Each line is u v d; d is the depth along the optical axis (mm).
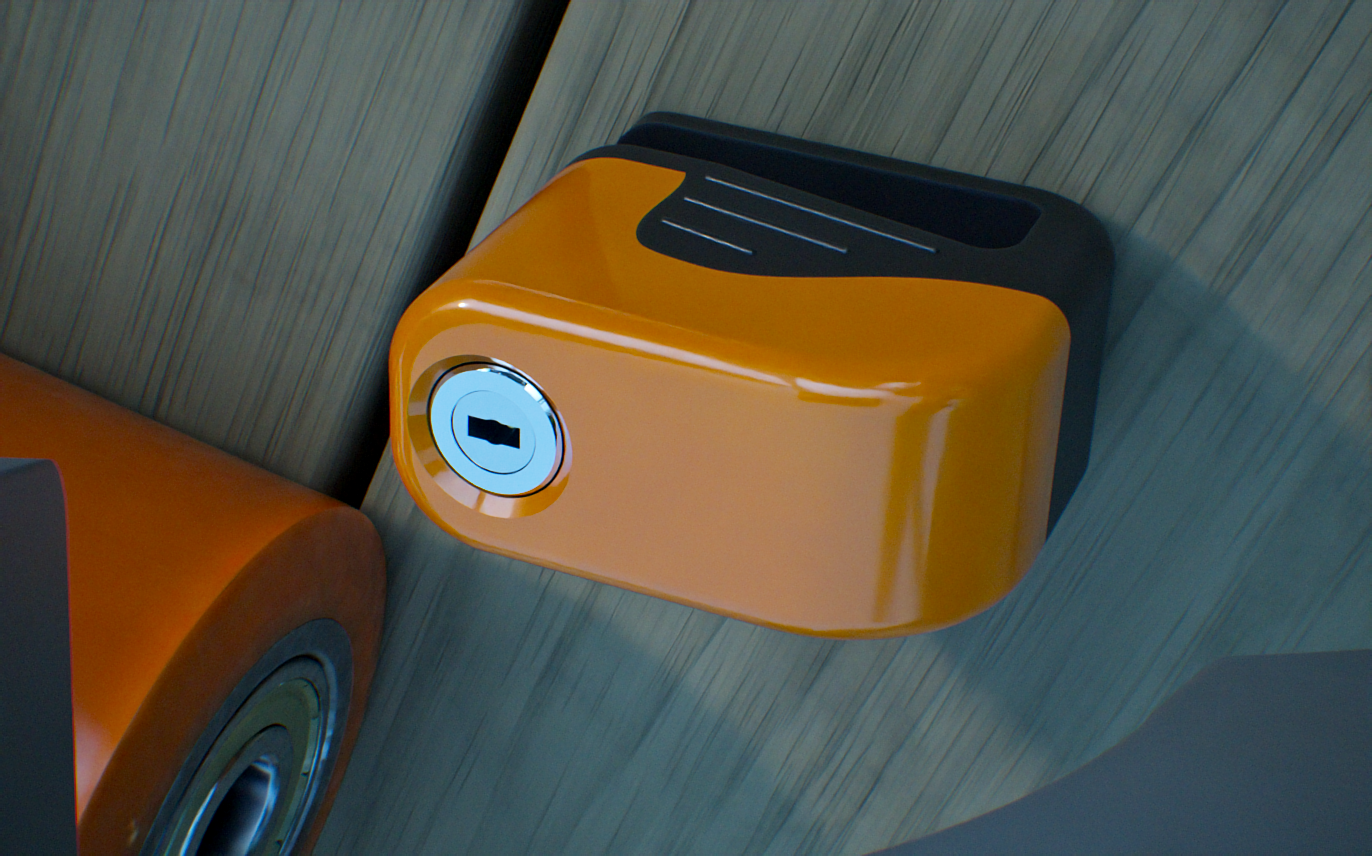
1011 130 295
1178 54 283
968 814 341
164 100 338
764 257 276
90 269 355
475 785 372
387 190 331
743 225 282
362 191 332
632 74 310
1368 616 305
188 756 305
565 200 285
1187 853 77
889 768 342
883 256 277
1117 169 292
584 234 278
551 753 364
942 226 296
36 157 350
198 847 340
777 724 346
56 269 358
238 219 342
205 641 301
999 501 268
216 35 330
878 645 334
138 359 359
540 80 316
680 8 304
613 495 270
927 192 294
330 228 337
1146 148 289
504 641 358
